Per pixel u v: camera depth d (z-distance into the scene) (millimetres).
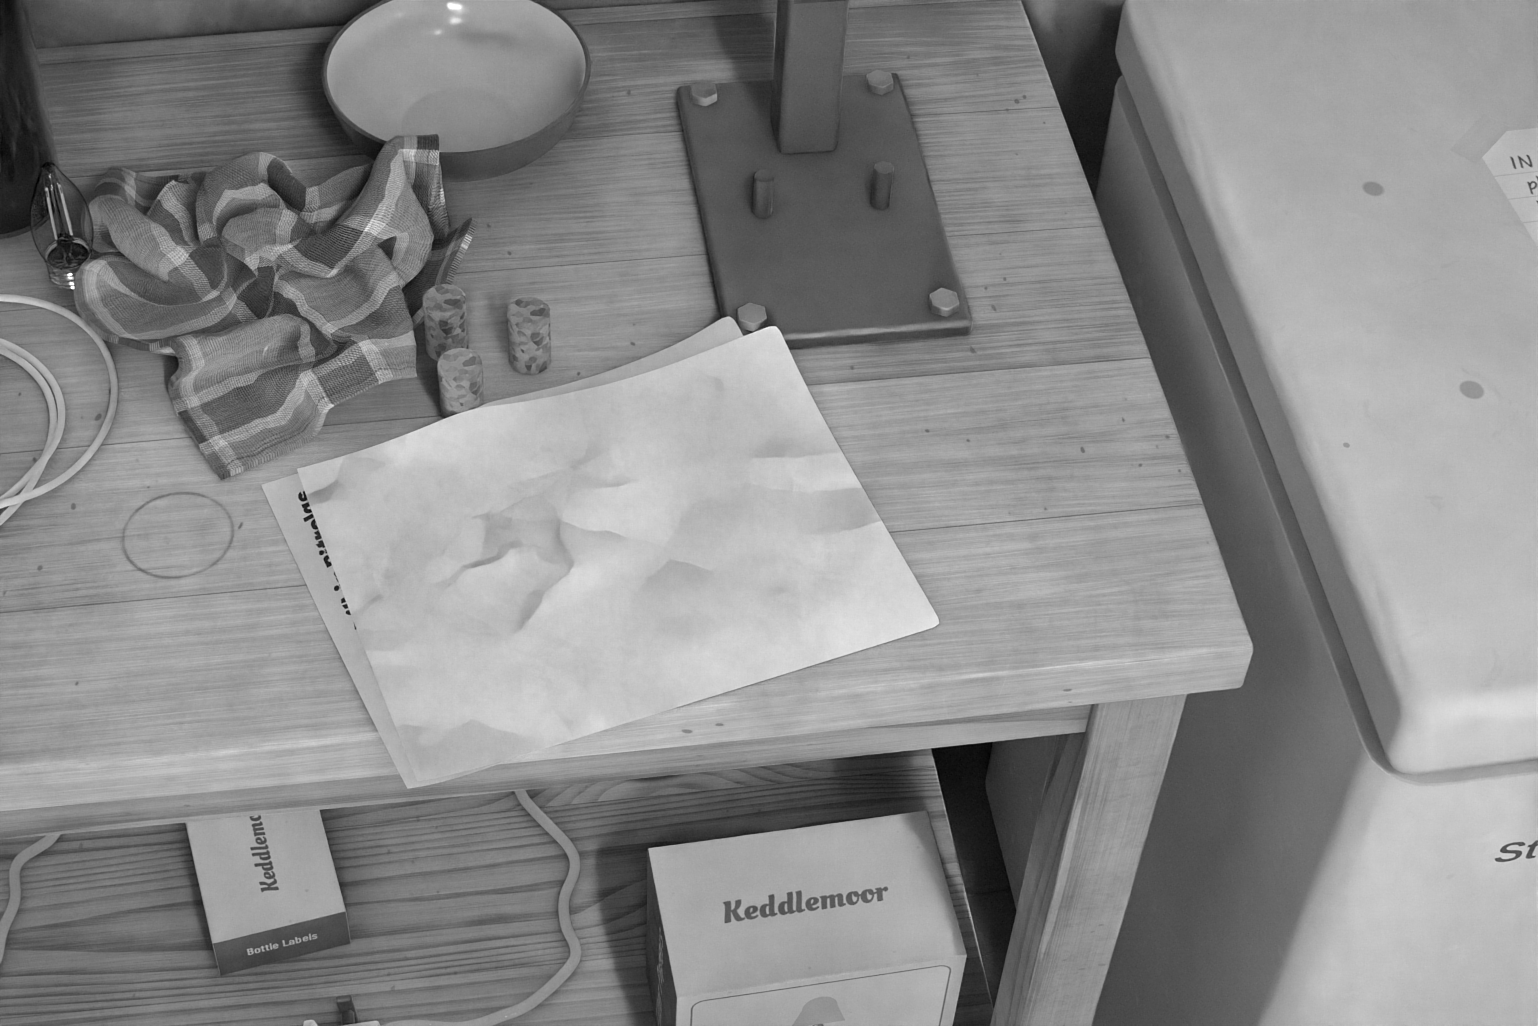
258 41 1558
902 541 1309
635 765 1313
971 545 1309
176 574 1271
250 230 1371
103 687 1222
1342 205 1395
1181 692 1290
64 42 1549
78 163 1476
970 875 2102
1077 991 1550
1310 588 1293
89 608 1254
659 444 1344
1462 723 1170
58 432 1323
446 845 1908
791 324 1394
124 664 1232
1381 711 1200
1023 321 1422
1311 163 1418
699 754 1315
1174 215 1480
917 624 1271
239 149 1489
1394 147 1432
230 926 1798
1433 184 1412
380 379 1324
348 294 1384
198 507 1302
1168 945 1598
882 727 1322
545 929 1863
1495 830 1256
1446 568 1220
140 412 1344
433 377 1371
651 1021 1815
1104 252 1463
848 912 1697
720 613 1269
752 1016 1685
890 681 1248
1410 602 1205
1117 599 1289
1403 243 1377
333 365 1326
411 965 1836
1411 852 1258
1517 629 1196
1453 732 1173
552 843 1914
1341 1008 1373
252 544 1287
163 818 1284
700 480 1328
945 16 1605
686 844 1728
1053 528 1319
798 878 1714
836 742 1326
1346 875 1285
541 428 1345
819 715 1254
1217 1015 1504
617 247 1446
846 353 1398
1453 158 1428
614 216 1464
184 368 1324
